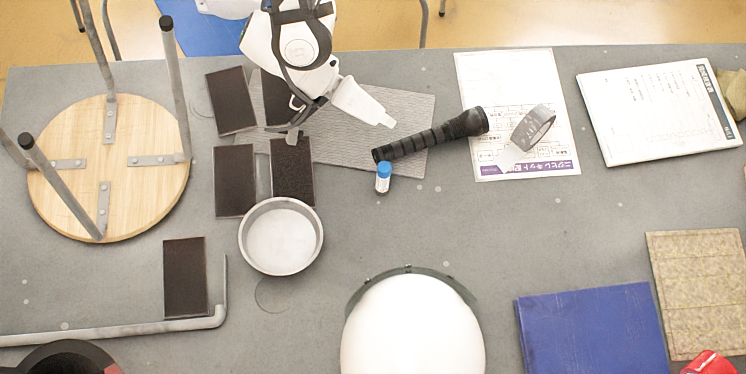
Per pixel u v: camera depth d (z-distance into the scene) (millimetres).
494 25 2698
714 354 1393
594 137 1678
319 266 1542
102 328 1460
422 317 1271
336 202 1600
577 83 1734
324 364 1461
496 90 1720
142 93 1696
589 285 1538
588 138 1677
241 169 1614
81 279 1517
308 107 1551
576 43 2677
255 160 1635
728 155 1669
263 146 1644
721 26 2731
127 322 1484
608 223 1595
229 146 1634
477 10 2723
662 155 1648
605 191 1625
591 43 2679
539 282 1539
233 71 1714
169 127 1638
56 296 1501
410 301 1291
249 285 1522
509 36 2681
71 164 1593
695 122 1685
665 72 1738
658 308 1520
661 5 2760
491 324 1501
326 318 1499
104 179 1584
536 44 2670
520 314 1487
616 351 1448
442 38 2669
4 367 1290
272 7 1360
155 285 1517
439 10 2687
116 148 1614
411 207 1599
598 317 1477
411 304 1286
